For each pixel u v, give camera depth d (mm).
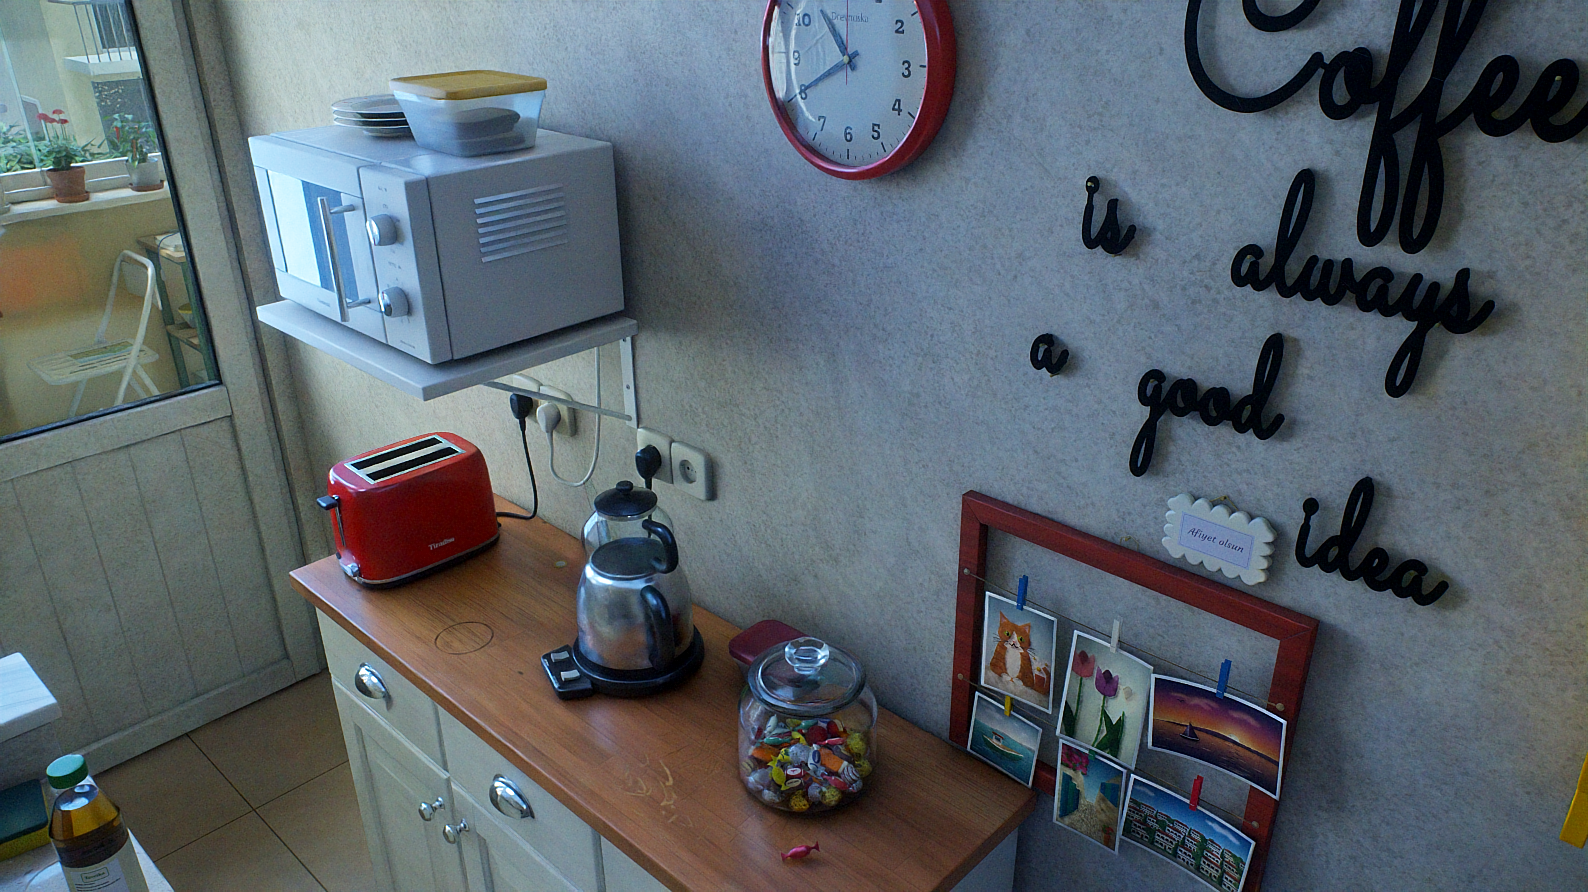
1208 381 1135
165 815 2640
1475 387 968
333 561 1998
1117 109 1110
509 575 1952
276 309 1778
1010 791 1464
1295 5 971
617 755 1531
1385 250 983
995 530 1390
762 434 1636
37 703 1416
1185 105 1063
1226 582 1192
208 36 2451
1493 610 1016
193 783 2737
